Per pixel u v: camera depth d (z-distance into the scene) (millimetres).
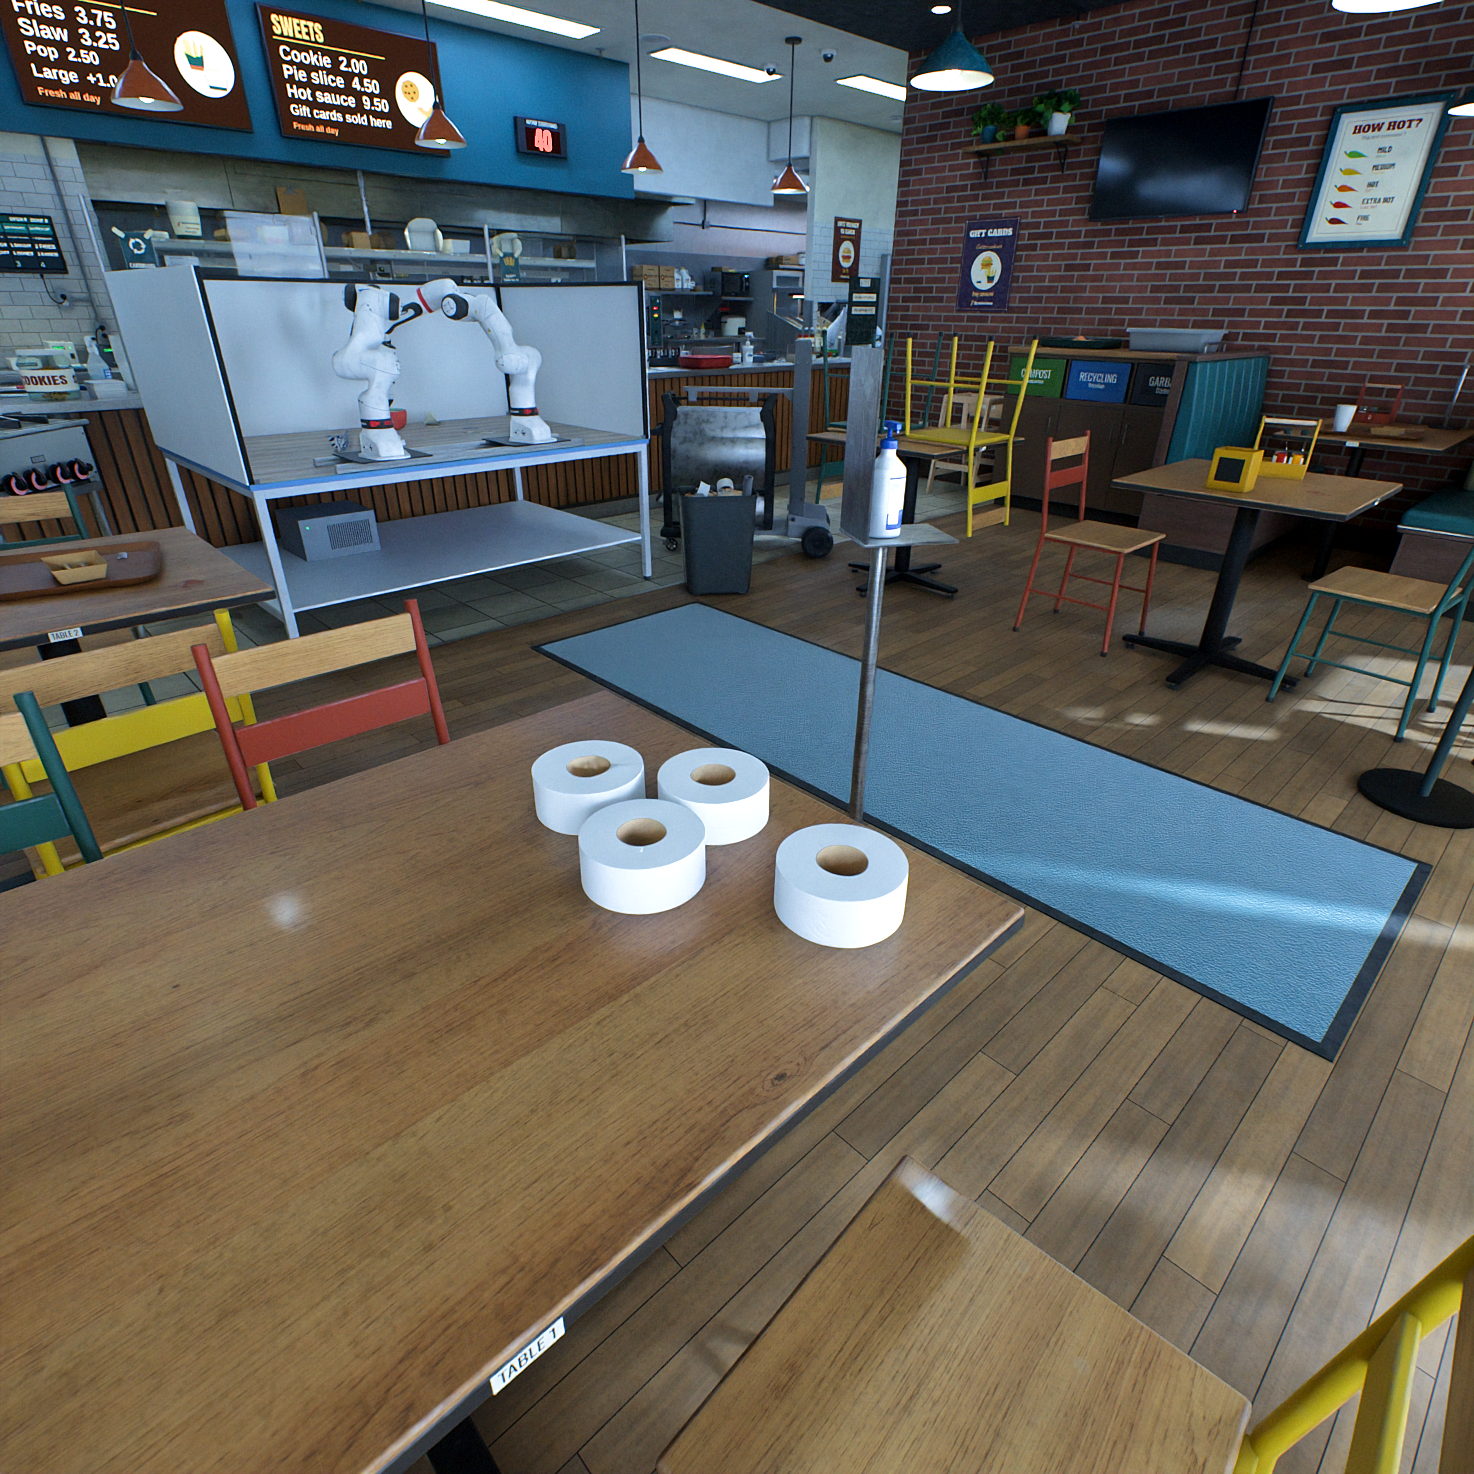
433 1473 1045
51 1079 670
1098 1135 1483
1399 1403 524
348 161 5490
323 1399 477
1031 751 2754
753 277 11866
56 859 1384
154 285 3013
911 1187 904
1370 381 4842
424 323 4431
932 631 3786
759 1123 641
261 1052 697
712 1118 645
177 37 4675
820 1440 701
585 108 6428
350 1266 543
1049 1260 836
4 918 843
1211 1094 1563
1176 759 2730
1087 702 3119
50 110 4486
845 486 1581
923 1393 732
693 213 11327
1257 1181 1408
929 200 6408
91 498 3204
